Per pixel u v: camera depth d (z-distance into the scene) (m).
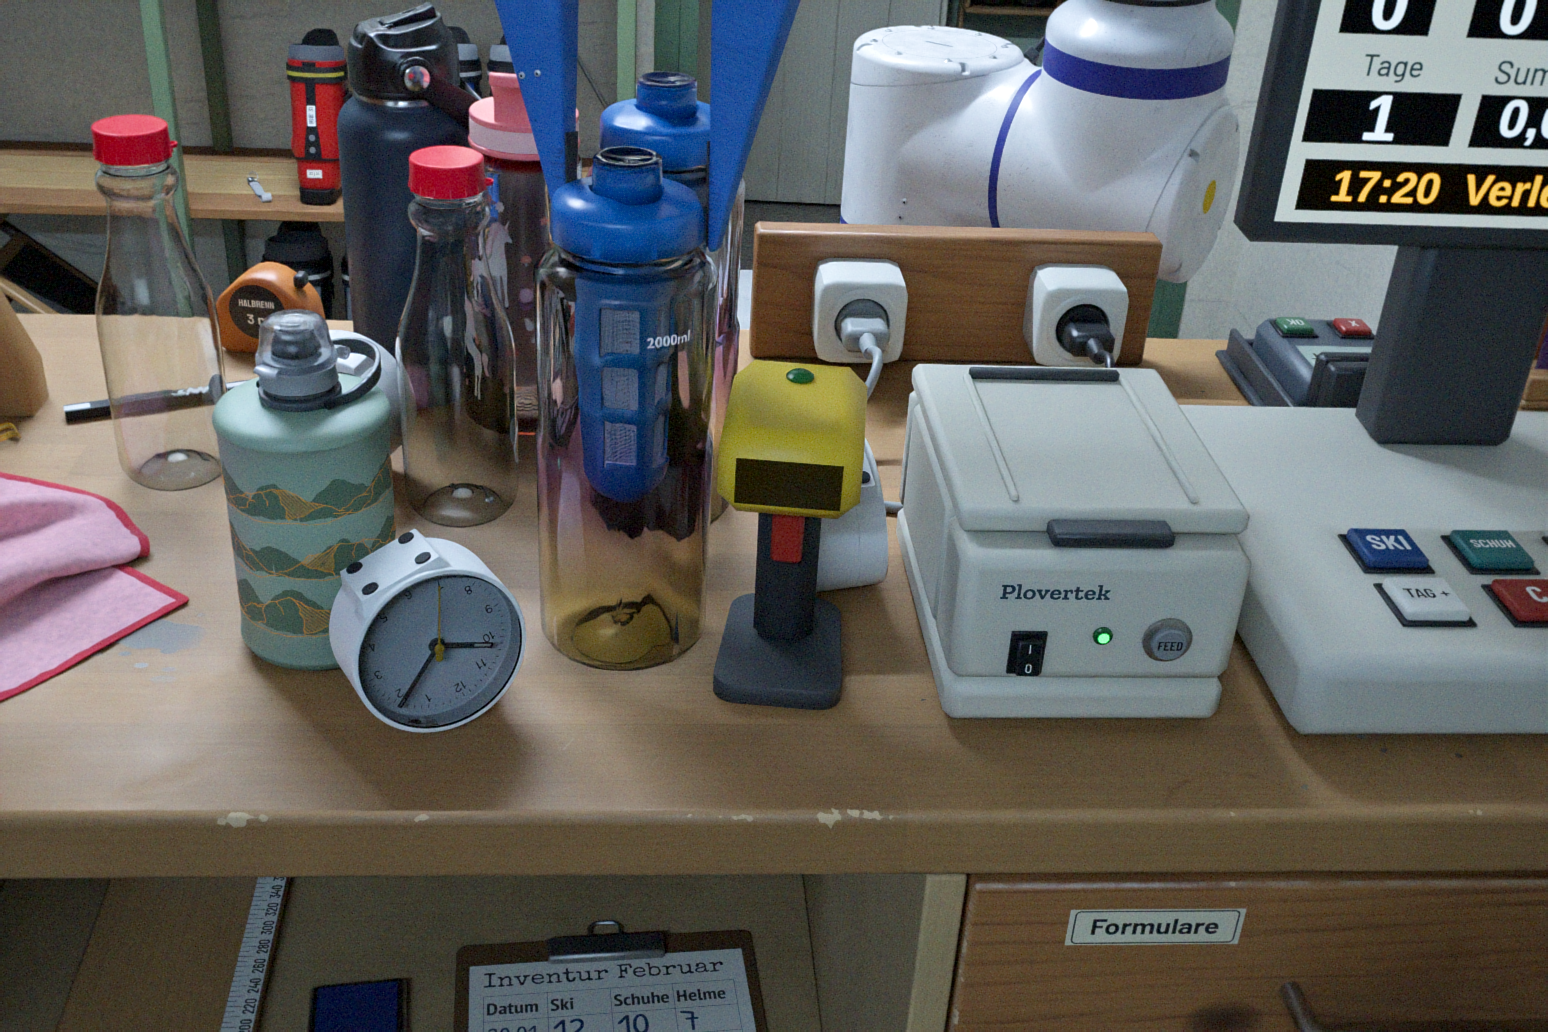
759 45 0.741
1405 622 0.838
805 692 0.835
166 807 0.750
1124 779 0.804
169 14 2.901
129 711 0.811
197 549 0.946
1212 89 1.358
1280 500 0.951
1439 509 0.952
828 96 4.257
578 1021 1.205
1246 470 0.983
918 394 0.912
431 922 1.291
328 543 0.804
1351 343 1.184
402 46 1.011
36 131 2.988
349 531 0.807
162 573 0.921
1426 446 1.024
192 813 0.748
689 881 1.346
